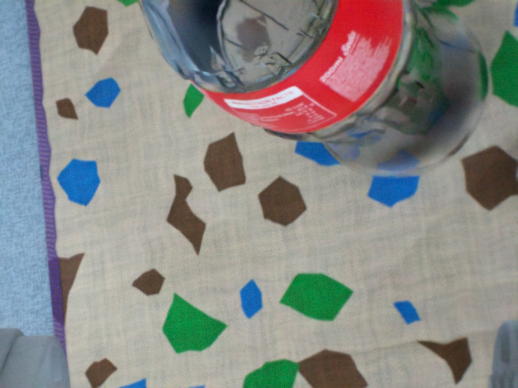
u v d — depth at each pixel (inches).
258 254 16.32
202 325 16.58
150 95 17.29
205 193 16.76
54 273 17.71
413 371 15.23
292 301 16.03
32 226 18.01
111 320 17.21
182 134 17.00
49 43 18.15
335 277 15.80
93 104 17.70
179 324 16.73
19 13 18.49
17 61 18.42
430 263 15.27
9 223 18.19
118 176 17.40
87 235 17.53
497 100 15.11
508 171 14.96
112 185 17.43
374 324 15.51
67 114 17.88
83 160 17.68
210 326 16.52
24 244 18.04
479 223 15.05
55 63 18.06
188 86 17.04
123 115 17.46
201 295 16.63
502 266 14.88
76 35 17.95
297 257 16.06
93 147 17.63
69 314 17.53
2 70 18.52
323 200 15.98
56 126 17.95
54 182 17.87
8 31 18.54
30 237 18.00
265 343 16.14
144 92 17.34
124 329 17.11
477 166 15.13
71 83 17.90
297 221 16.11
